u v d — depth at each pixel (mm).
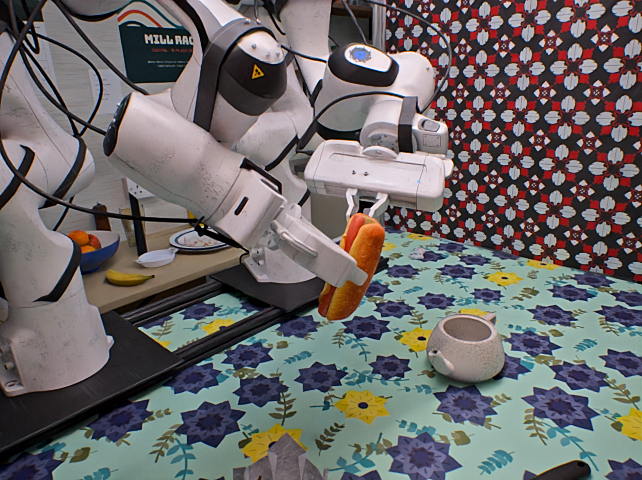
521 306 1037
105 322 961
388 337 934
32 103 682
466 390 769
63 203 498
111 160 472
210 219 506
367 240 561
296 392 781
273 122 1002
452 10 1283
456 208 1422
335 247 488
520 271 1218
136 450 670
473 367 756
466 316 839
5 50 649
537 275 1191
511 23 1184
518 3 1161
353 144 684
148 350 853
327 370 836
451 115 1362
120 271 1521
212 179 486
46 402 722
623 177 1103
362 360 862
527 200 1263
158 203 1898
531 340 905
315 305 1078
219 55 462
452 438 669
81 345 773
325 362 860
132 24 1687
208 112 496
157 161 462
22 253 687
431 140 677
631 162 1086
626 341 889
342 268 490
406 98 687
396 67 722
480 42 1246
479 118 1301
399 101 696
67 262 740
